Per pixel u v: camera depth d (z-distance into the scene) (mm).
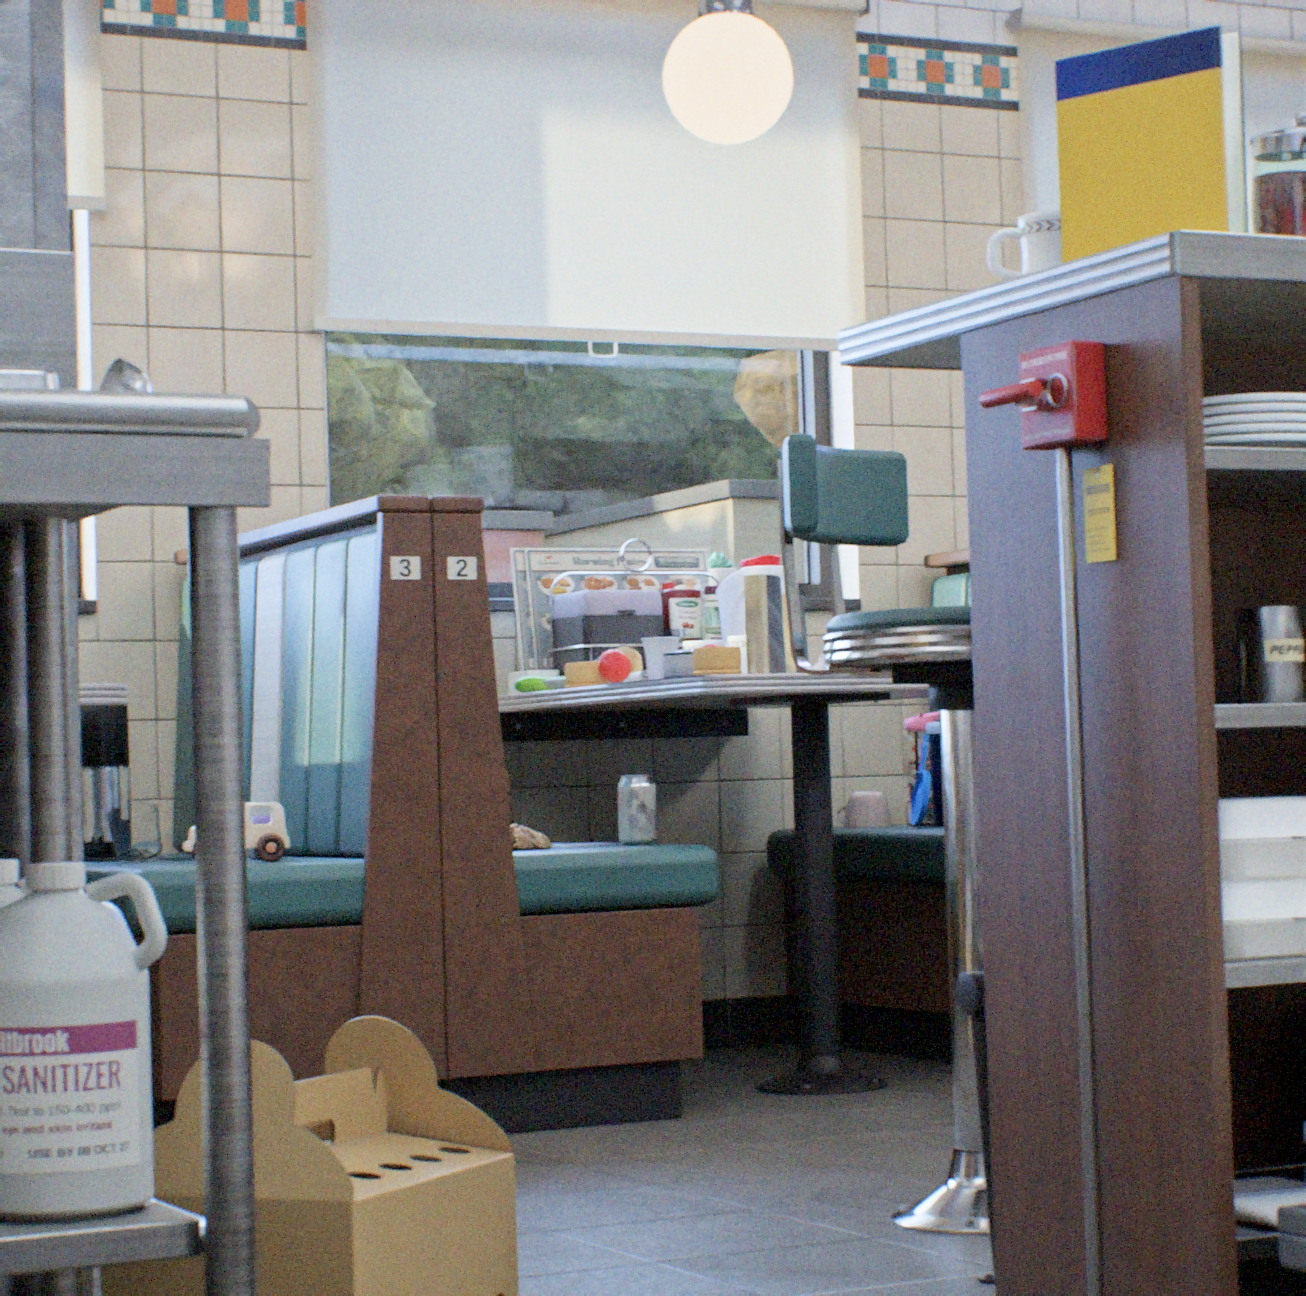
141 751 5807
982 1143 3367
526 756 6171
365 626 4877
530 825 6167
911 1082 5503
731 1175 4301
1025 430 3042
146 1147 2415
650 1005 5005
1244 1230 2891
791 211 6498
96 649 5778
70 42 5797
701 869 5055
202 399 2337
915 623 3674
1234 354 3363
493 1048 4861
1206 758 2855
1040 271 3082
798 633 3876
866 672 3813
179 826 5733
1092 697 3010
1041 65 6812
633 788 5157
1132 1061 2953
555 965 4931
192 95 5927
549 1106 4932
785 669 5279
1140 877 2939
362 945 4773
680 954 5035
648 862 5013
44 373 2651
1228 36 3071
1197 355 2876
